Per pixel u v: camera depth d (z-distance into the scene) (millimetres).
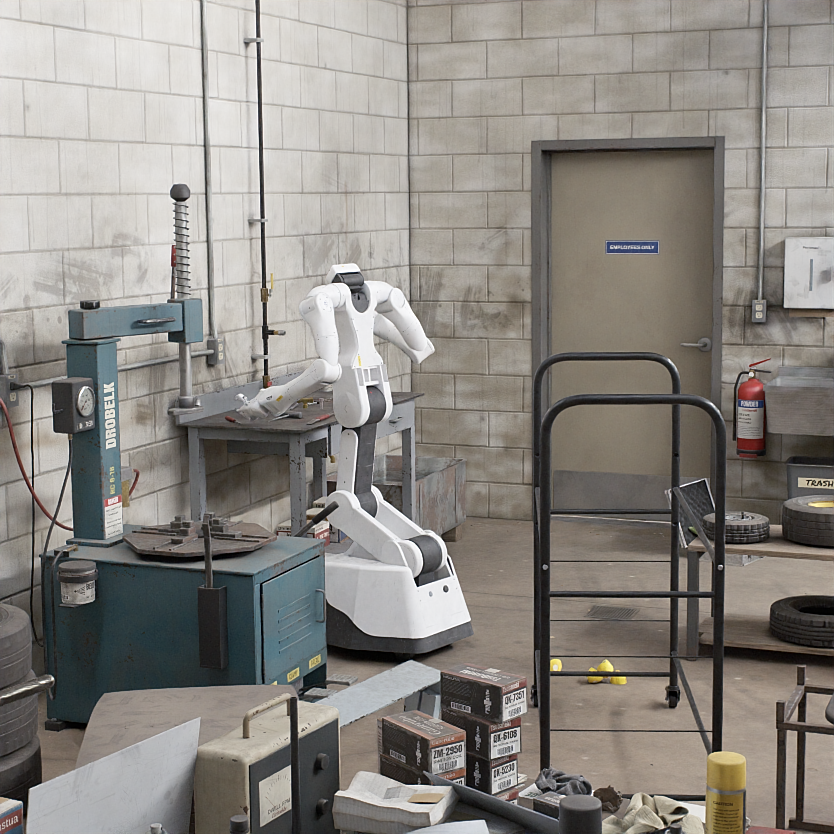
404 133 9015
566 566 7968
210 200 6985
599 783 5033
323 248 8102
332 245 8199
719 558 4454
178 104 6750
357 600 6341
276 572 5397
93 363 5614
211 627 5268
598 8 8577
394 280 8965
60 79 5966
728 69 8366
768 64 8285
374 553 6457
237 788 2577
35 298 5874
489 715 2893
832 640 6172
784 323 8418
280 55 7594
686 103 8466
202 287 6994
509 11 8760
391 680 3178
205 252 7006
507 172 8878
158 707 4796
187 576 5338
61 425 5534
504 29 8783
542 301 8924
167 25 6645
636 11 8504
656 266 8789
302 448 6618
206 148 6956
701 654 6425
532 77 8761
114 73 6295
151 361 6589
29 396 5863
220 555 5496
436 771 2812
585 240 8919
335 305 6388
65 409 5519
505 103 8833
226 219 7168
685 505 5299
